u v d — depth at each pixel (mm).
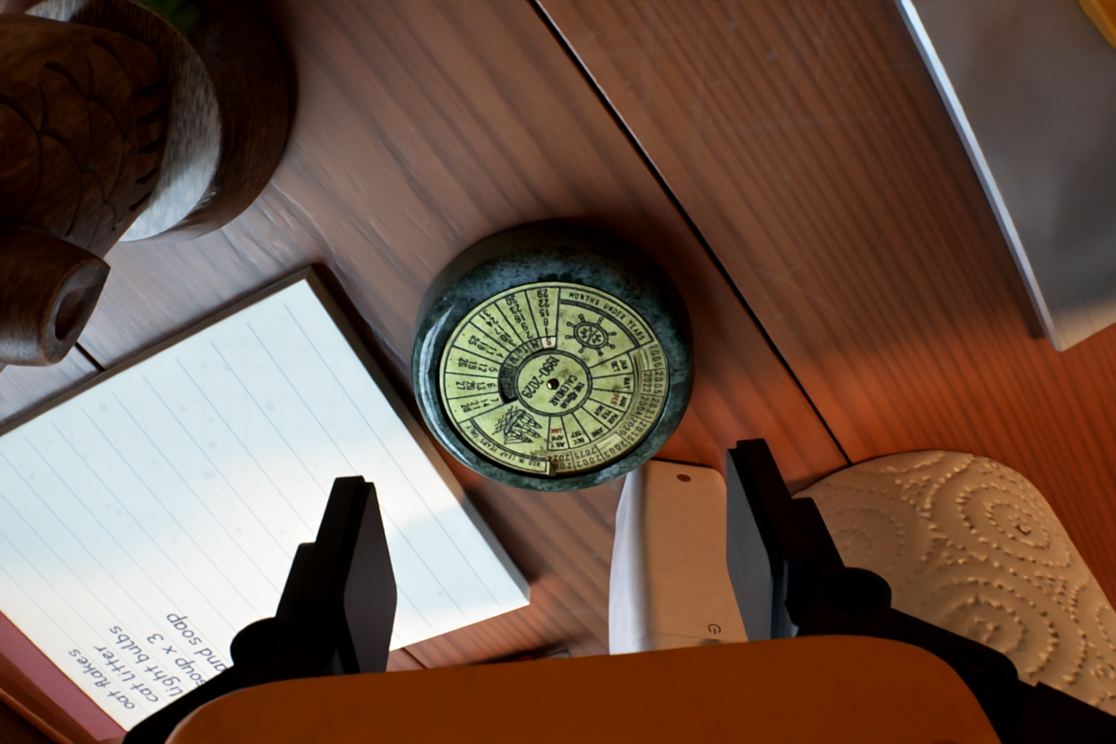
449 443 253
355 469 270
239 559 289
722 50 216
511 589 293
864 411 266
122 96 175
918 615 222
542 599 306
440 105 224
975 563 230
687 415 268
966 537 238
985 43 202
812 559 143
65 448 269
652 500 255
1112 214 222
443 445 254
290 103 224
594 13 212
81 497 279
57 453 270
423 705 107
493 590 293
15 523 285
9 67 139
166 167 205
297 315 245
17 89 140
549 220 239
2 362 133
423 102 224
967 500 251
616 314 233
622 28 214
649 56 217
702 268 245
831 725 98
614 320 234
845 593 139
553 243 229
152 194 209
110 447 268
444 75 220
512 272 227
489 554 285
